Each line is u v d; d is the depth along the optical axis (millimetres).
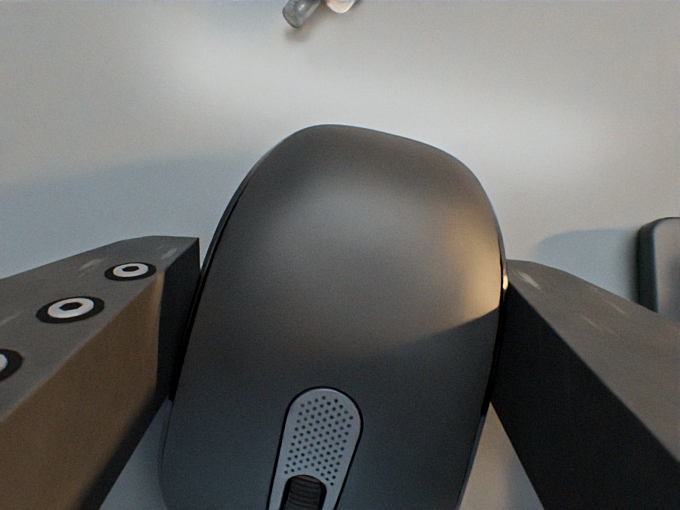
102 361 58
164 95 113
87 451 56
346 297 71
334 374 72
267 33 115
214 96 113
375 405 72
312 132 87
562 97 113
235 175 112
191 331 77
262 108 113
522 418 74
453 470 77
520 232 111
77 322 59
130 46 114
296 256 72
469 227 76
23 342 54
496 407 85
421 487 78
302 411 73
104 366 59
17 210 111
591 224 111
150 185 112
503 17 115
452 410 74
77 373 53
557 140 113
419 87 114
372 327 71
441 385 72
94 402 57
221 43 114
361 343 71
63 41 114
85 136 113
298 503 78
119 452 65
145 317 71
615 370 56
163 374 81
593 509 54
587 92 113
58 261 79
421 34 115
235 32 115
